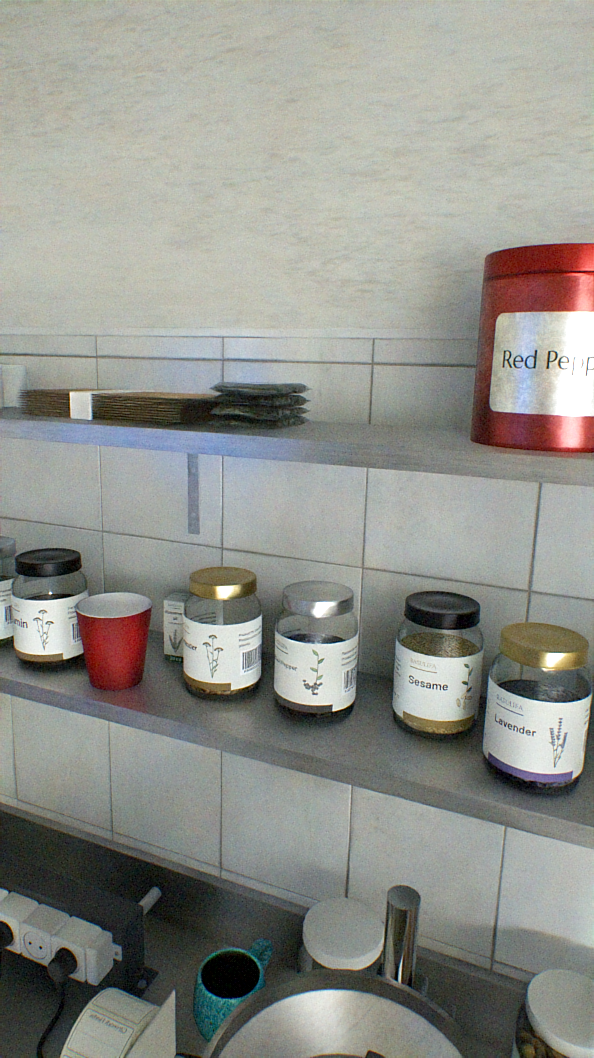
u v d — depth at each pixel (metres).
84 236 0.968
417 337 0.814
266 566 0.952
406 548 0.869
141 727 0.803
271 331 0.884
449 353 0.805
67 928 0.975
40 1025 0.943
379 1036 0.559
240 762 1.031
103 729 1.126
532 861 0.880
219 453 0.696
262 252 0.871
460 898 0.930
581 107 0.710
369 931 0.877
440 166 0.772
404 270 0.808
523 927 0.902
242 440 0.684
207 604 0.895
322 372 0.870
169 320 0.940
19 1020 0.949
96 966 0.944
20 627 0.890
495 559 0.828
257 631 0.839
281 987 0.561
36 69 0.949
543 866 0.876
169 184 0.904
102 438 0.749
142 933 1.011
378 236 0.812
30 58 0.950
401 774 0.691
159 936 1.094
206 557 0.988
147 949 1.069
